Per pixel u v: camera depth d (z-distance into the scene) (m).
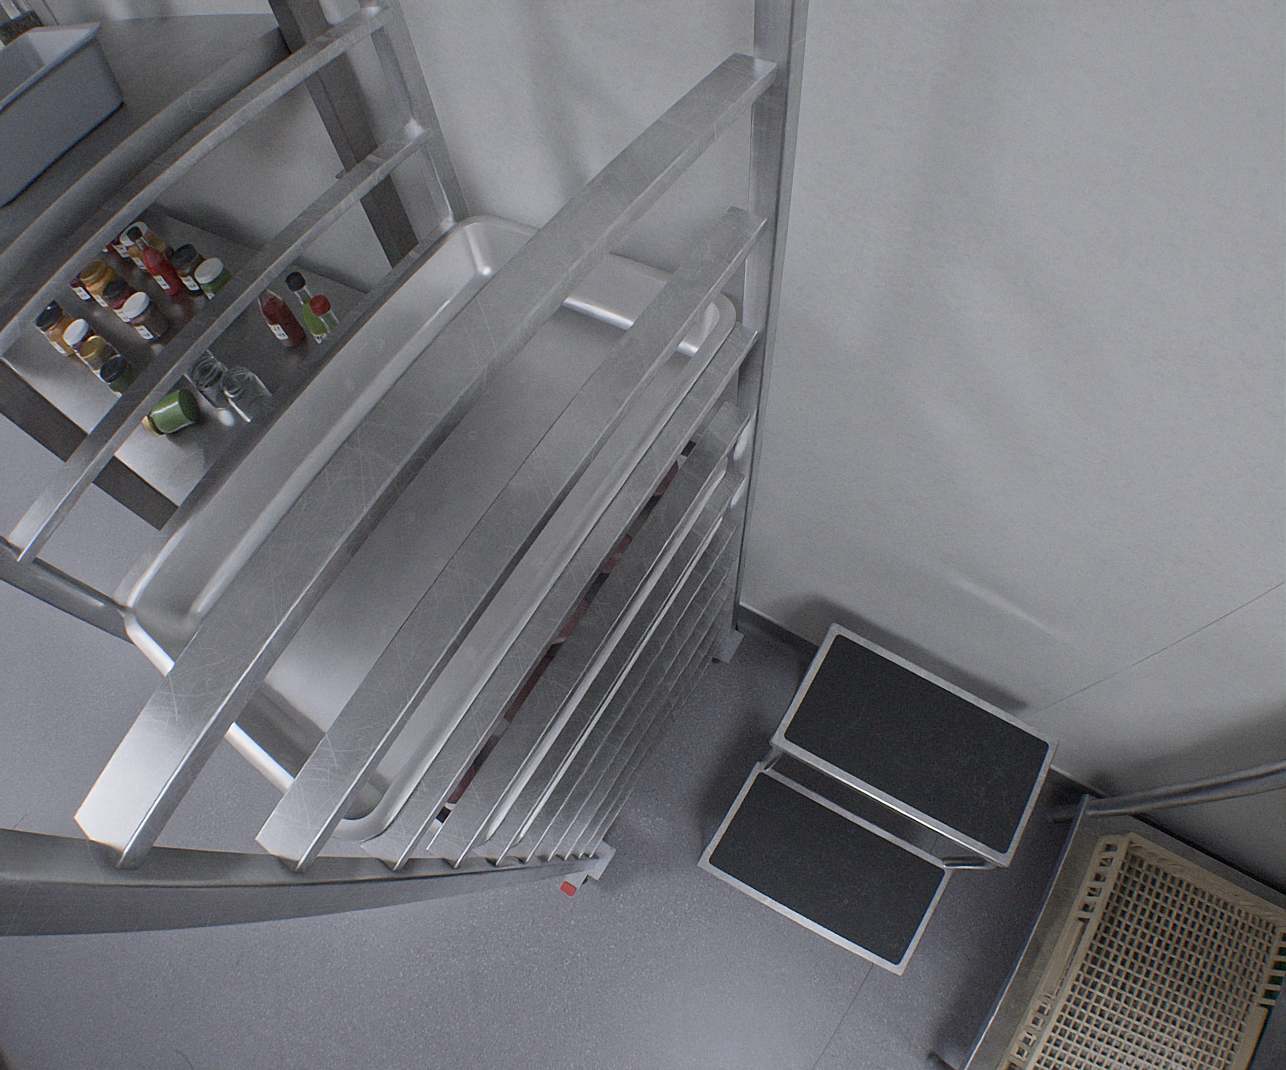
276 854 0.293
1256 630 0.608
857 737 0.980
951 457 0.714
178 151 0.375
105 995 1.230
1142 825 1.088
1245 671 0.669
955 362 0.601
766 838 1.135
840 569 1.086
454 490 0.586
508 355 0.266
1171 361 0.453
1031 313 0.506
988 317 0.537
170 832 1.414
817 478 0.906
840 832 1.127
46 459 1.994
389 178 0.783
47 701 1.587
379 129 0.758
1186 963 0.950
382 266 1.074
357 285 1.191
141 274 1.257
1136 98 0.320
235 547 0.569
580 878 1.236
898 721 0.984
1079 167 0.382
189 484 0.981
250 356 1.090
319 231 0.506
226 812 1.432
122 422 0.427
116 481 0.637
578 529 0.489
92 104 0.515
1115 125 0.343
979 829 0.901
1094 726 1.014
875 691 1.007
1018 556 0.783
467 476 0.591
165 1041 1.186
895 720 0.985
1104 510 0.631
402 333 0.645
